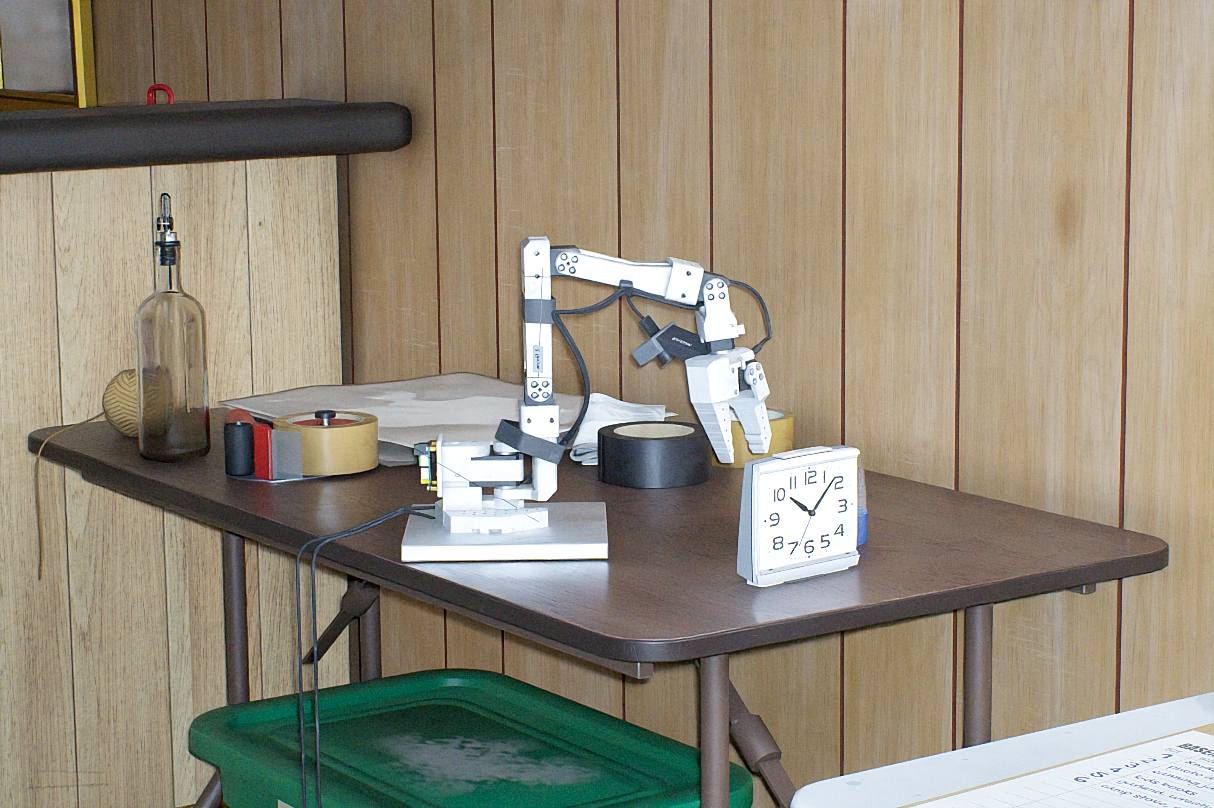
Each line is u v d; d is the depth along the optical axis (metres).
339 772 2.969
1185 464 2.521
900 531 2.562
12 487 3.511
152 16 4.181
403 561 2.454
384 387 3.319
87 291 3.534
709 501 2.708
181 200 3.593
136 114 3.358
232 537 3.188
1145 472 2.564
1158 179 2.513
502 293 3.446
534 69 3.336
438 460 2.509
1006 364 2.704
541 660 3.458
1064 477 2.653
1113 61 2.545
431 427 3.032
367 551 2.501
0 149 3.246
